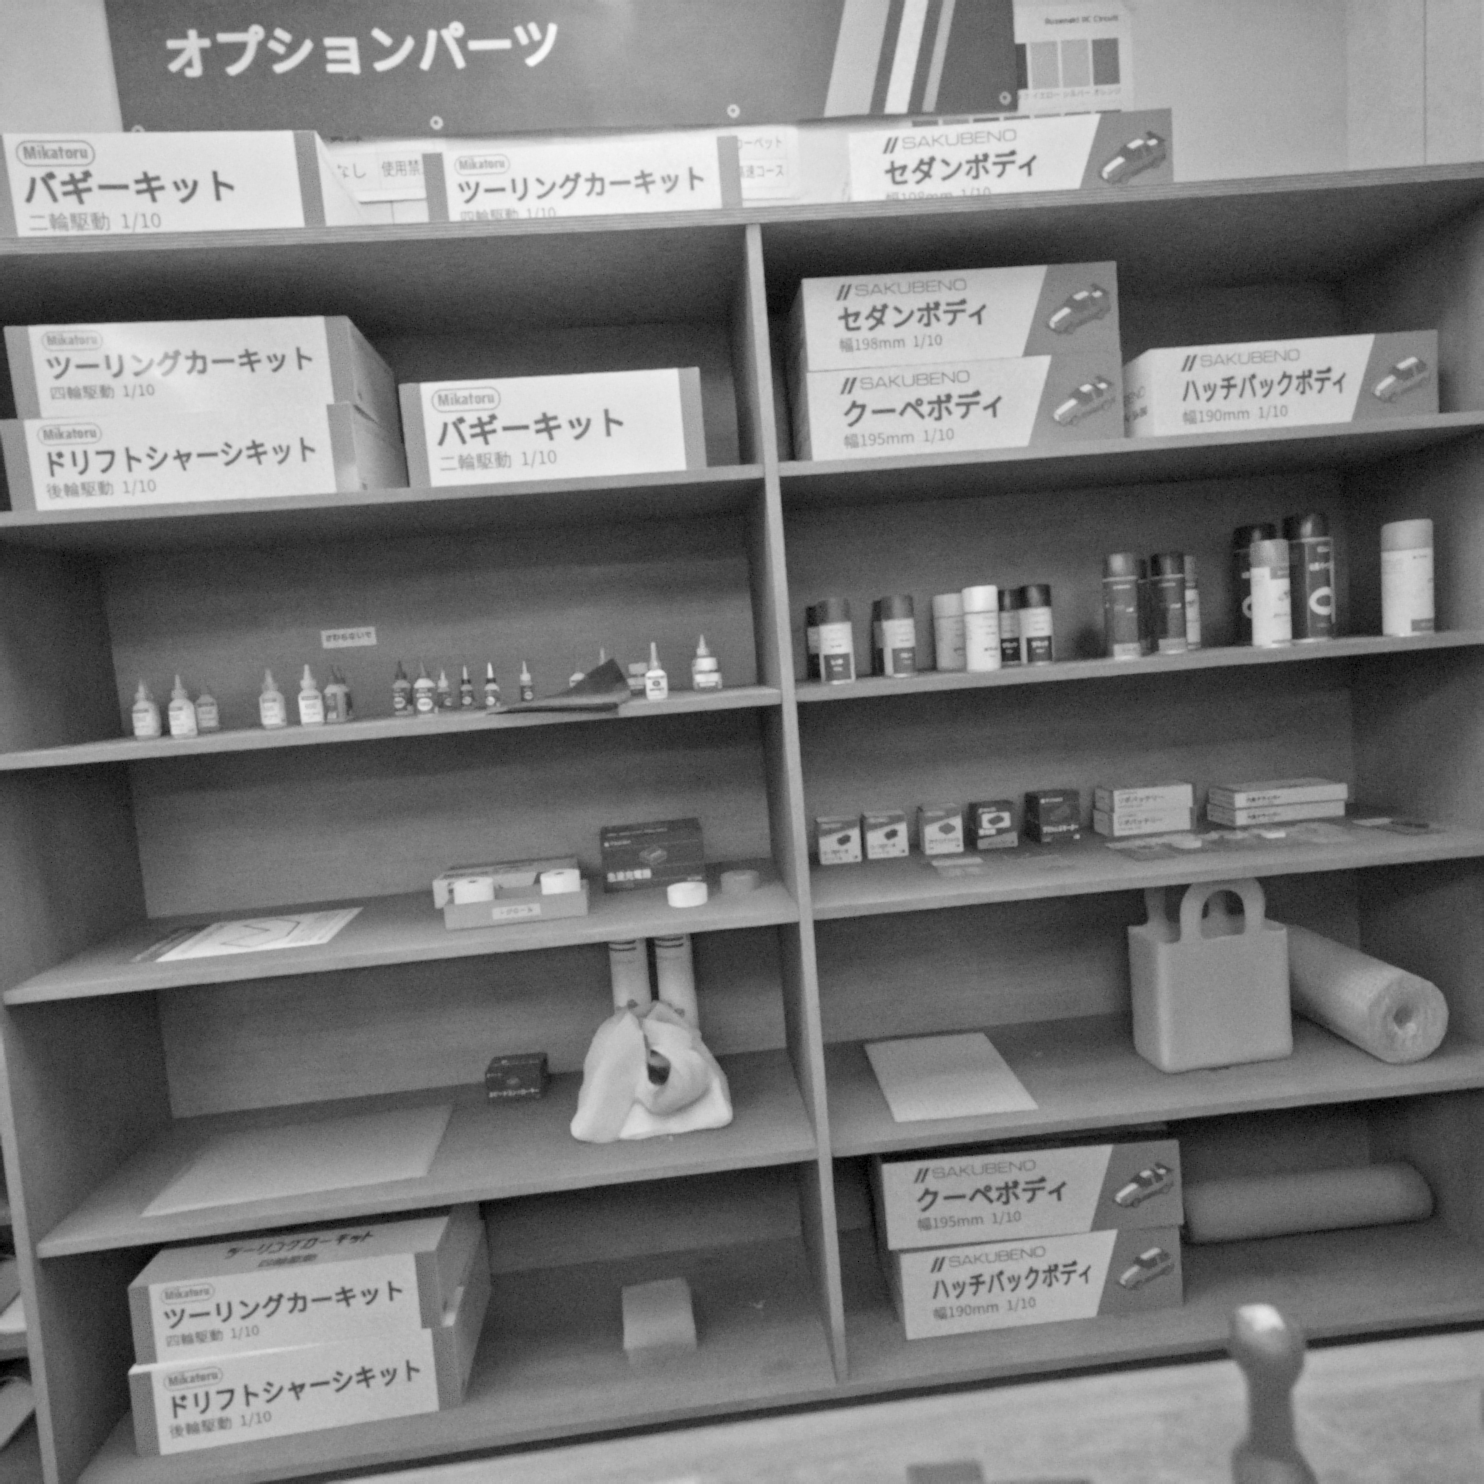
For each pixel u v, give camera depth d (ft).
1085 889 4.890
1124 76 5.851
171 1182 5.095
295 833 5.798
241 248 4.364
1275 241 5.298
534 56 5.542
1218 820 5.991
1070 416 4.917
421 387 4.628
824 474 4.681
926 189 4.799
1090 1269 5.275
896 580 5.952
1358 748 6.201
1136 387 5.121
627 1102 5.186
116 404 4.544
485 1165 4.983
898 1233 5.232
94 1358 5.001
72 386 4.520
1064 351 4.917
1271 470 5.878
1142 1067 5.477
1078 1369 5.141
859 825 6.049
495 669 5.813
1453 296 5.225
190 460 4.578
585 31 5.540
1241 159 5.950
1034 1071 5.526
